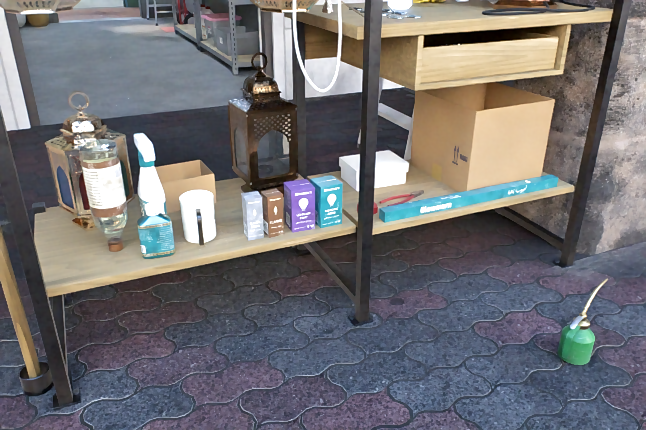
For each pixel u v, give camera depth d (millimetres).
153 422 1268
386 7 1609
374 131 1351
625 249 1978
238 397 1341
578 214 1782
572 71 1787
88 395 1344
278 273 1836
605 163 1803
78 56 5284
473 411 1298
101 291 1743
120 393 1350
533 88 1947
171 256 1336
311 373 1412
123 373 1413
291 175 1608
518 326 1584
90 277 1253
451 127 1699
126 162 1469
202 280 1800
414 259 1917
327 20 1393
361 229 1462
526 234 2080
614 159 1790
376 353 1484
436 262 1901
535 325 1588
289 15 1615
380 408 1307
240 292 1738
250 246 1380
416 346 1505
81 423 1269
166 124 3329
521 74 1510
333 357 1467
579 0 1712
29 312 1646
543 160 1787
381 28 1251
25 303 1686
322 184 1431
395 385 1375
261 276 1820
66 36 6392
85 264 1303
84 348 1499
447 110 1701
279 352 1486
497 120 1634
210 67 4822
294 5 1221
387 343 1517
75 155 1349
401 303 1685
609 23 1644
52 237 1422
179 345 1510
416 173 1866
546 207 1994
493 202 1659
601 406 1312
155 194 1324
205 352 1485
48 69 4750
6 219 2194
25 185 2499
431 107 1770
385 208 1547
